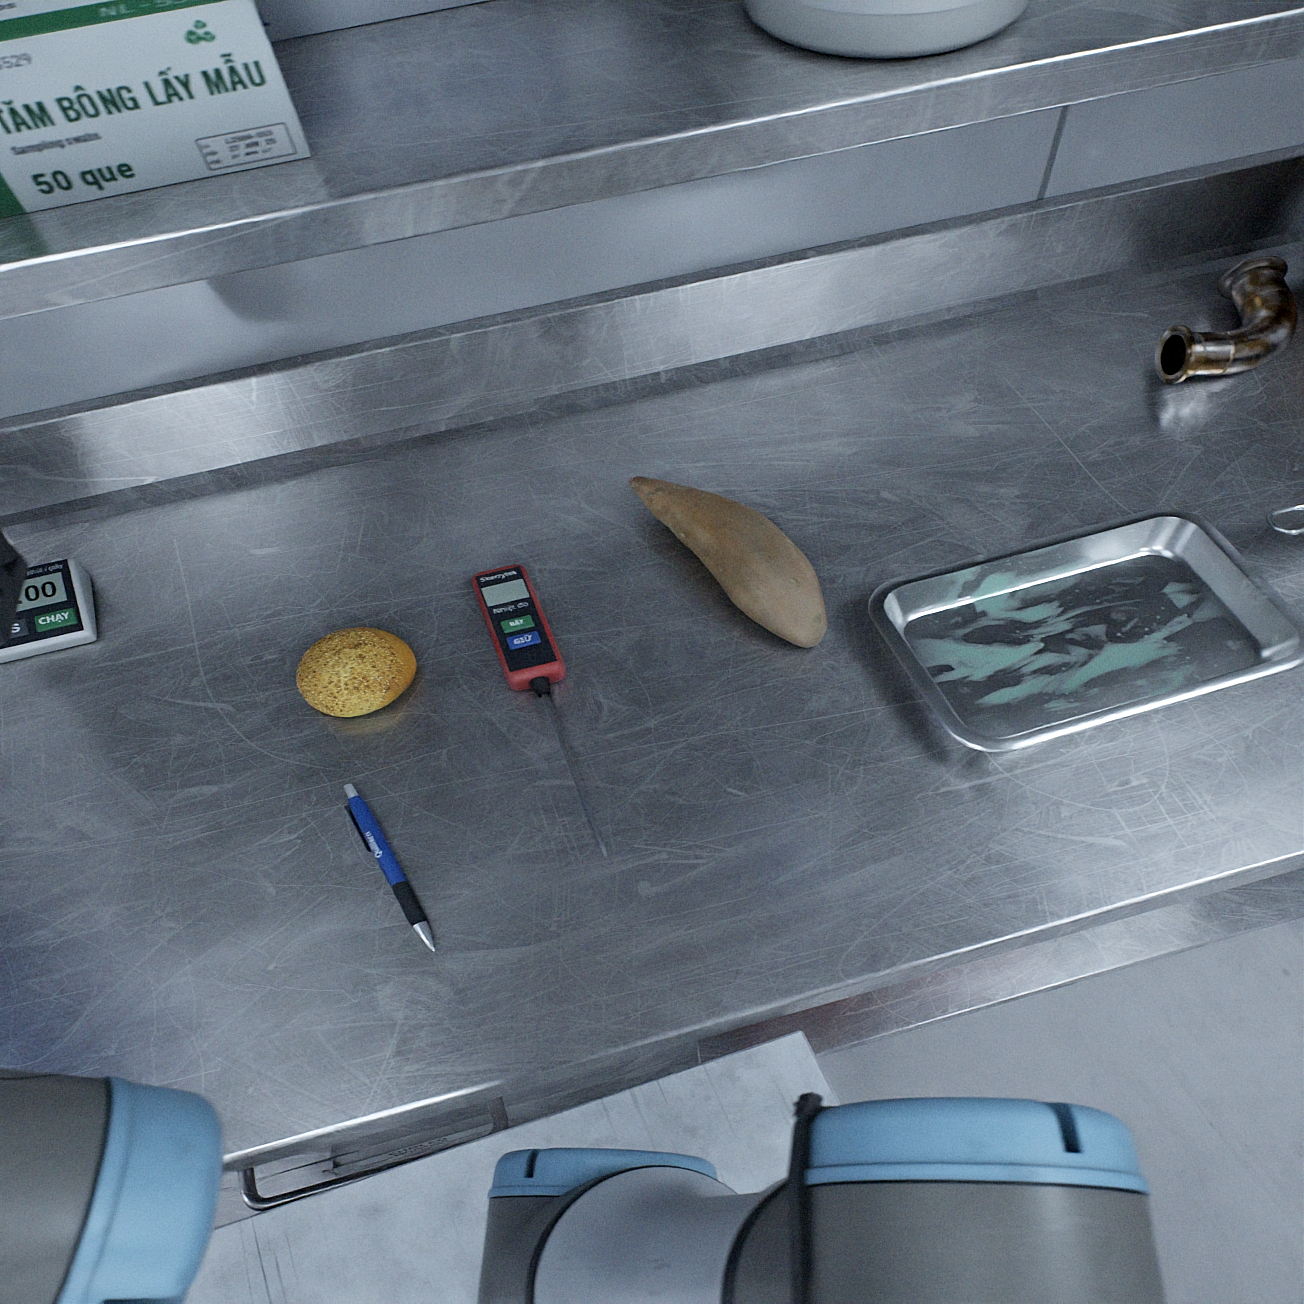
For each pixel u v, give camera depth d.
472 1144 0.626
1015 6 0.456
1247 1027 1.455
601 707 0.749
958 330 0.945
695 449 0.881
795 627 0.744
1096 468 0.848
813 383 0.917
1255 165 0.895
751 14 0.473
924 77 0.449
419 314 0.821
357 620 0.802
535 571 0.819
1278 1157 1.366
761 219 0.829
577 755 0.728
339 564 0.833
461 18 0.497
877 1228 0.244
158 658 0.792
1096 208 0.889
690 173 0.453
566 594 0.805
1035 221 0.884
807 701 0.743
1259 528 0.806
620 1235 0.381
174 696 0.772
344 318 0.806
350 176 0.431
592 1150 0.445
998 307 0.953
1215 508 0.819
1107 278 0.960
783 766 0.716
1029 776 0.703
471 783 0.721
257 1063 0.626
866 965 0.639
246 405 0.832
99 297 0.431
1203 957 1.510
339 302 0.793
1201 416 0.873
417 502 0.865
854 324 0.929
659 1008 0.632
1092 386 0.898
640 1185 0.410
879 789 0.703
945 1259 0.234
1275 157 0.898
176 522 0.866
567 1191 0.433
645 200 0.788
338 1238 0.602
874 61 0.458
